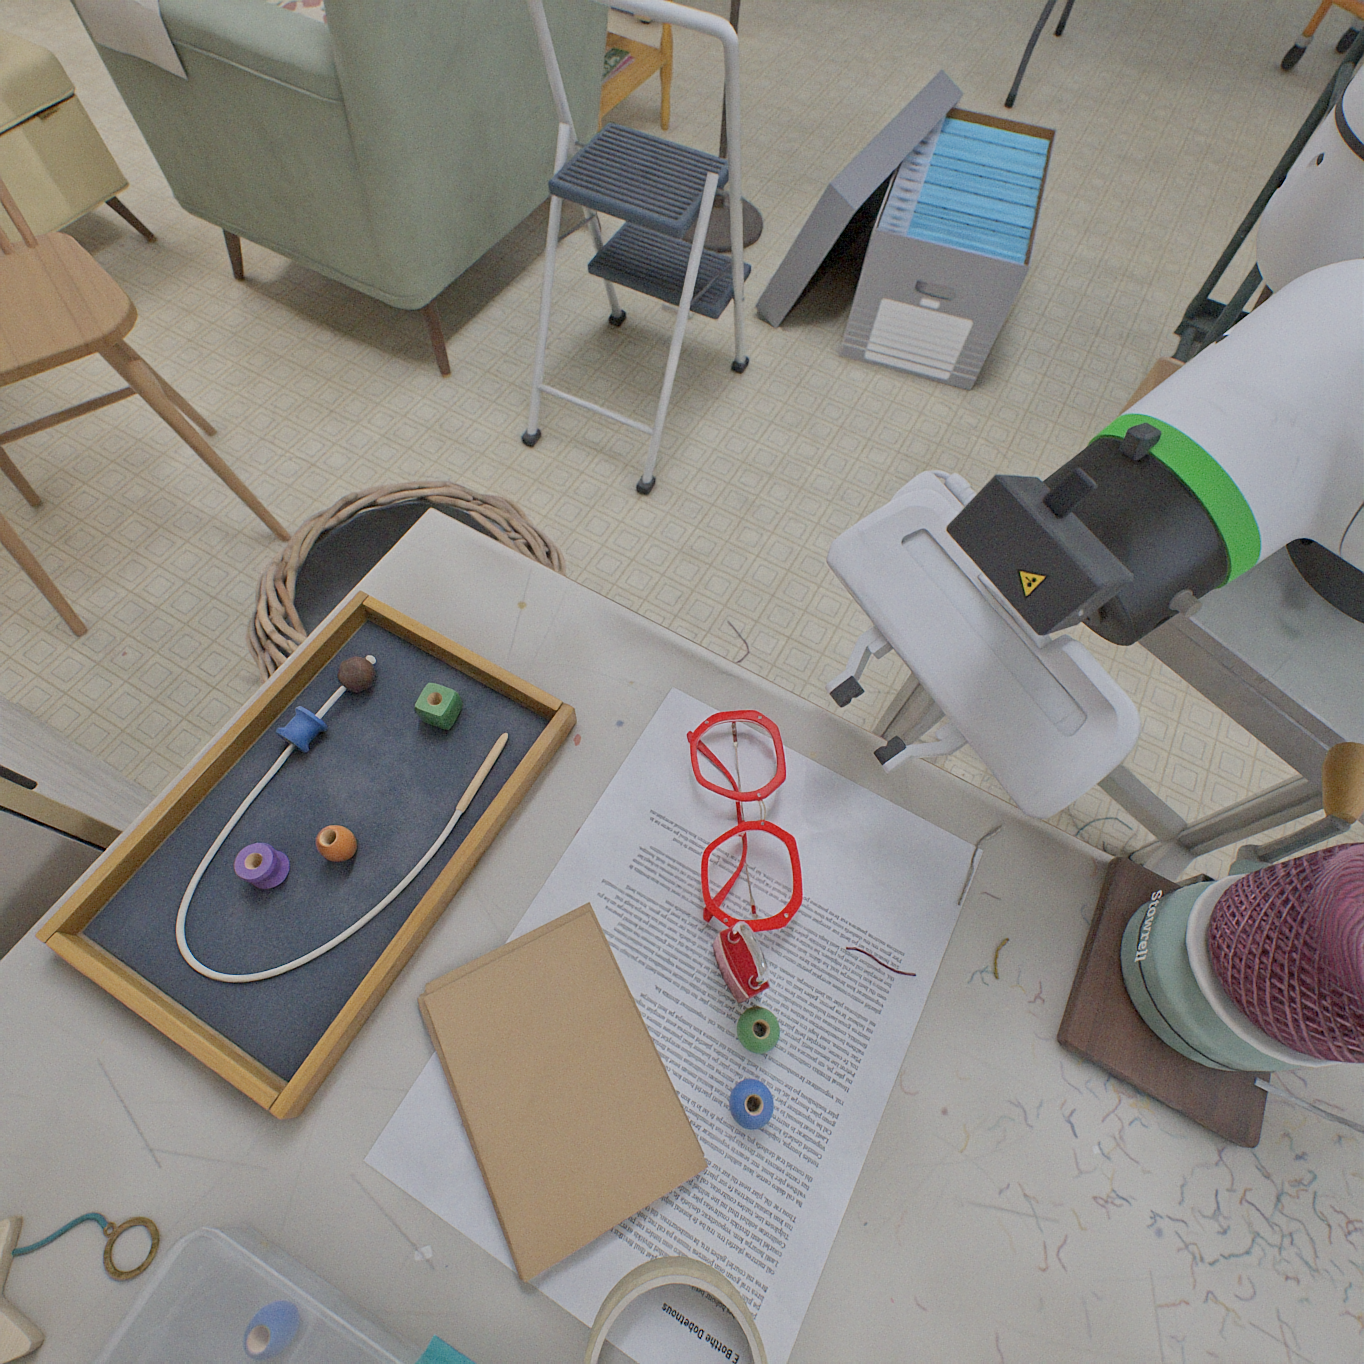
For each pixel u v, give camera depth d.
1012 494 0.302
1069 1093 0.409
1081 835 1.257
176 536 1.466
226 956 0.418
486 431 1.621
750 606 1.442
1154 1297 0.369
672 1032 0.415
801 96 2.291
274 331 1.737
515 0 1.289
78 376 1.649
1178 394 0.346
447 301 1.806
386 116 1.194
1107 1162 0.395
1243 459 0.325
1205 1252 0.378
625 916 0.442
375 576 0.545
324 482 1.540
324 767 0.470
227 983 0.412
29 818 0.462
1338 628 0.557
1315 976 0.305
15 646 1.344
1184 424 0.337
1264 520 0.333
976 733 0.391
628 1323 0.357
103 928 0.422
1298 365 0.319
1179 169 2.187
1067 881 0.462
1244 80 2.439
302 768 0.469
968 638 0.397
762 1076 0.407
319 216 1.425
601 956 0.421
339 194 1.352
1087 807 1.281
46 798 0.456
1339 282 0.324
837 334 1.805
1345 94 0.441
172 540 1.461
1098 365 1.790
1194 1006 0.377
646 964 0.431
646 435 1.633
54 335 1.063
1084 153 2.207
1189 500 0.334
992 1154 0.394
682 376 1.720
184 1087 0.395
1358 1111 0.410
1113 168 2.176
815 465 1.612
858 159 1.523
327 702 0.478
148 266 1.822
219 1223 0.369
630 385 1.701
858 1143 0.394
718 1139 0.392
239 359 1.691
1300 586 0.573
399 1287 0.360
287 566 1.145
